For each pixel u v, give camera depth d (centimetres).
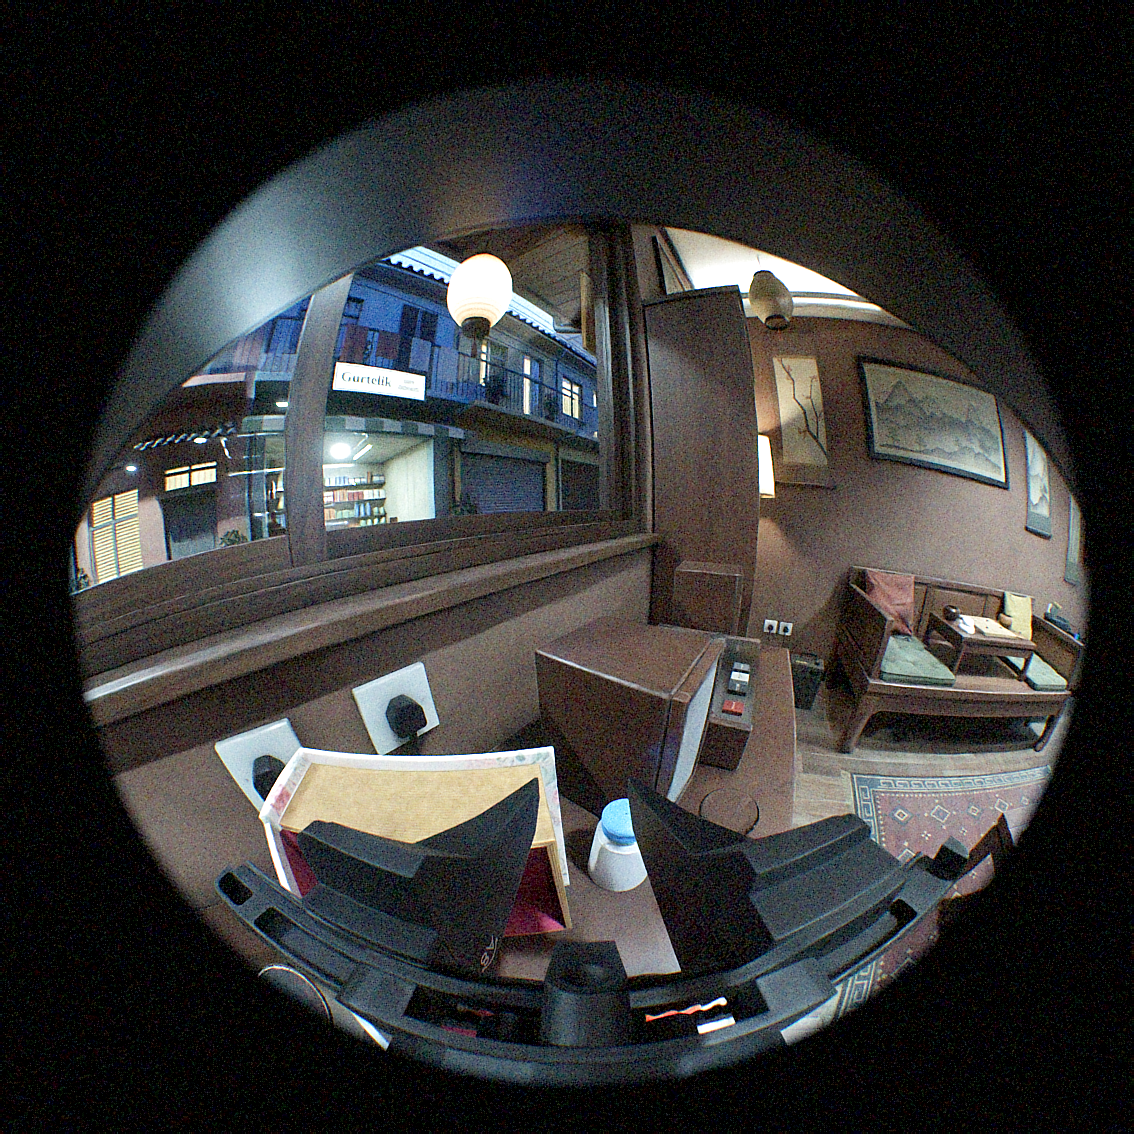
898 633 109.6
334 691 21.4
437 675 32.0
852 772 83.0
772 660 60.2
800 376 129.1
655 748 21.1
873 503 124.2
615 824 17.9
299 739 17.6
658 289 81.1
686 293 59.5
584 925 14.8
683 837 5.3
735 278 113.9
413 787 11.6
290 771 9.2
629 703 21.9
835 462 133.4
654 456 80.6
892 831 45.2
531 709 47.8
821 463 138.1
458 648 34.5
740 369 60.8
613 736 23.7
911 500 107.1
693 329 63.6
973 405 54.0
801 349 122.1
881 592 118.0
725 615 59.9
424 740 30.4
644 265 69.1
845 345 103.9
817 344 115.2
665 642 28.3
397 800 10.6
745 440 65.9
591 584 59.8
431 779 12.4
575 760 27.7
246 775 11.6
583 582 57.2
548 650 27.4
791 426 143.0
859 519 132.0
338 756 11.5
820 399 126.8
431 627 31.0
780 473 154.7
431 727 30.2
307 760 10.9
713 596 60.4
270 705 15.6
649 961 10.6
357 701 22.7
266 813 6.1
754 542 70.7
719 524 75.0
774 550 168.4
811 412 133.0
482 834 5.5
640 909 16.1
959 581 90.6
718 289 54.3
